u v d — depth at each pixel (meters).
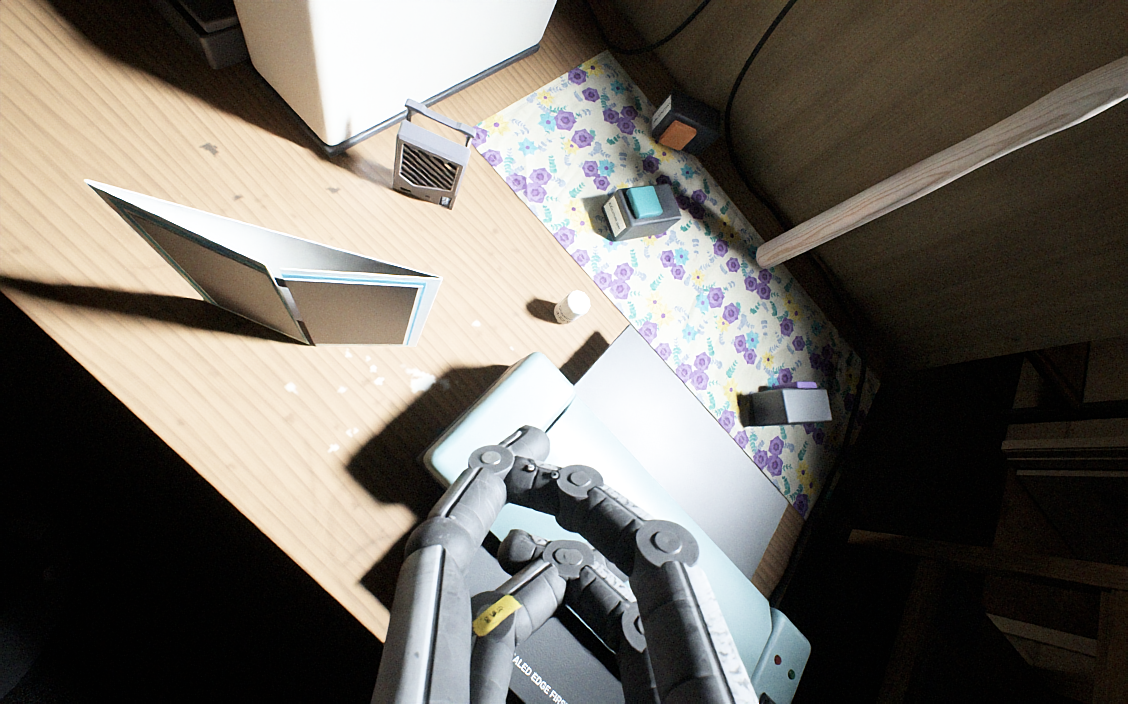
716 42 0.490
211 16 0.284
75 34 0.298
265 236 0.194
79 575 0.814
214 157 0.314
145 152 0.298
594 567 0.153
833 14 0.413
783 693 0.319
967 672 1.298
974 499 2.024
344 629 0.970
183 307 0.286
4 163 0.267
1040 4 0.334
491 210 0.394
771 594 0.418
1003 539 2.041
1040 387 2.330
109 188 0.171
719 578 0.320
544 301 0.394
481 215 0.389
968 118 0.400
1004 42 0.357
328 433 0.302
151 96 0.307
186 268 0.229
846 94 0.446
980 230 0.448
